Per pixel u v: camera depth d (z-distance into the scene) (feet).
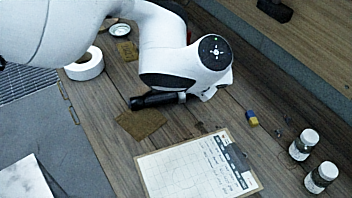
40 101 6.751
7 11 0.865
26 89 7.073
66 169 5.519
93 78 3.306
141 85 3.244
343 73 2.321
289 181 2.451
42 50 1.012
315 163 2.579
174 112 2.979
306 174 2.498
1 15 0.855
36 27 0.948
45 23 0.982
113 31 3.926
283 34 2.761
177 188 2.377
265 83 3.291
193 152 2.627
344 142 2.570
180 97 2.928
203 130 2.827
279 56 3.034
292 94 2.963
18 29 0.909
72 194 5.163
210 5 3.762
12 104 6.659
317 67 2.552
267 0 2.493
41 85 7.135
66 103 6.728
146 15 1.585
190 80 1.632
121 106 3.017
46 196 2.413
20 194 2.409
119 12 1.465
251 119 2.838
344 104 2.515
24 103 6.692
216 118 2.934
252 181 2.432
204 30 3.986
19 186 2.462
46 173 2.869
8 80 7.293
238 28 3.454
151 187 2.377
